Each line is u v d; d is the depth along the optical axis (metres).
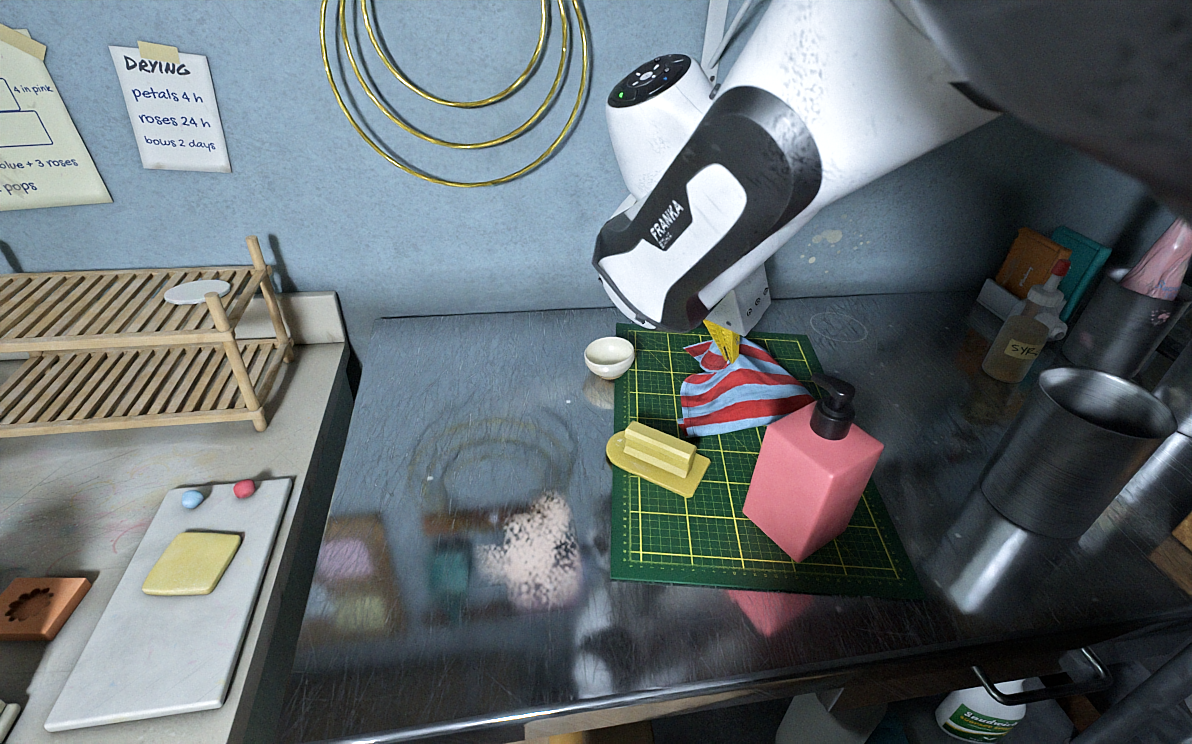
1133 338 0.829
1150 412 0.588
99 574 0.590
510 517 0.615
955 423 0.770
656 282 0.380
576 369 0.827
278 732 0.443
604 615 0.531
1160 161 0.064
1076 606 0.560
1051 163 0.978
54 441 0.732
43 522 0.636
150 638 0.529
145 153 0.742
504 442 0.704
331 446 0.850
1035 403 0.598
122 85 0.699
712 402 0.757
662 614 0.534
